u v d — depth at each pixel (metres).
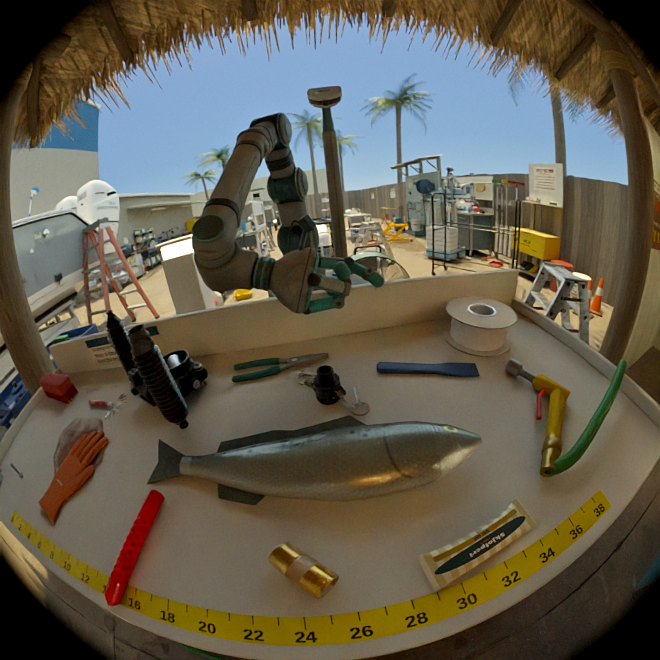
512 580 0.123
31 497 0.128
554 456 0.218
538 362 0.421
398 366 0.459
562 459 0.207
